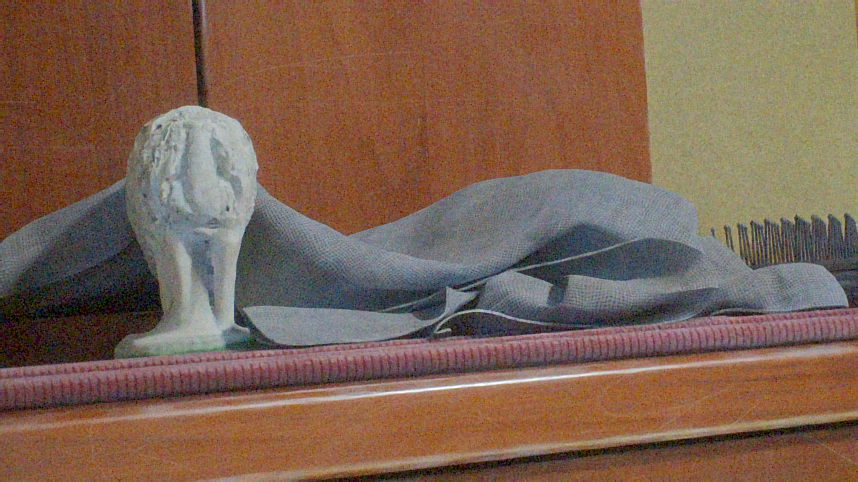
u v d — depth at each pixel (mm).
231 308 580
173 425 433
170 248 577
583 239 622
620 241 614
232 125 582
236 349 567
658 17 959
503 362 489
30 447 418
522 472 482
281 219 625
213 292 582
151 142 575
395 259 616
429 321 571
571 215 614
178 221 575
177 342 572
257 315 569
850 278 705
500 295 576
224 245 575
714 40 973
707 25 972
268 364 468
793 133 993
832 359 517
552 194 641
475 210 659
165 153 572
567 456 493
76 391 447
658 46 958
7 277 627
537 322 562
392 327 574
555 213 625
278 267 626
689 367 497
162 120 580
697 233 628
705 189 967
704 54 970
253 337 580
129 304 674
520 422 473
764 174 984
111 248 639
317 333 564
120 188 638
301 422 447
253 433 441
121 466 427
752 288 600
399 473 477
